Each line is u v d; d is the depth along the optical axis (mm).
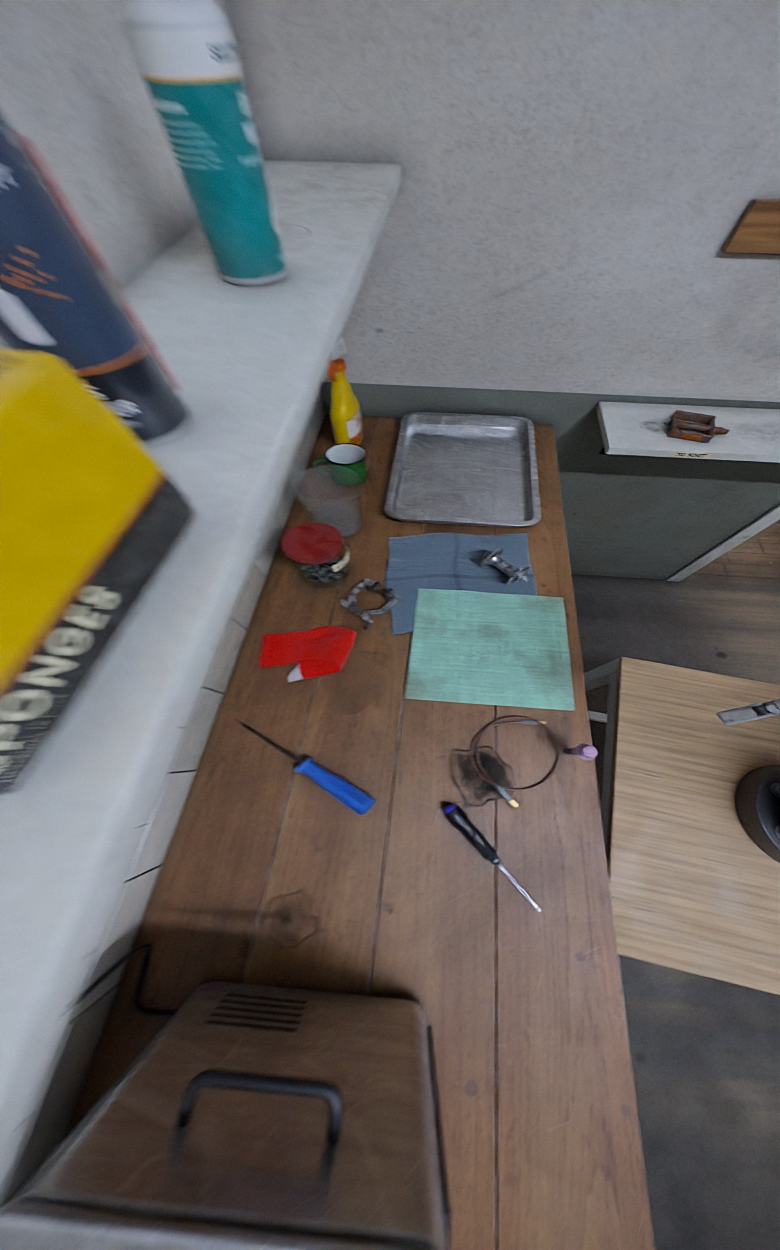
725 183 596
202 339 326
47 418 134
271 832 558
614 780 676
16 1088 117
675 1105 998
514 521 819
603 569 1787
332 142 585
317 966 485
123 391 221
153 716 166
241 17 489
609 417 932
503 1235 384
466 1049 449
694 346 827
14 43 268
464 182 616
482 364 898
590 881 530
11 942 128
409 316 811
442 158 593
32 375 128
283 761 607
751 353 832
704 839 631
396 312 805
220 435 262
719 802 658
